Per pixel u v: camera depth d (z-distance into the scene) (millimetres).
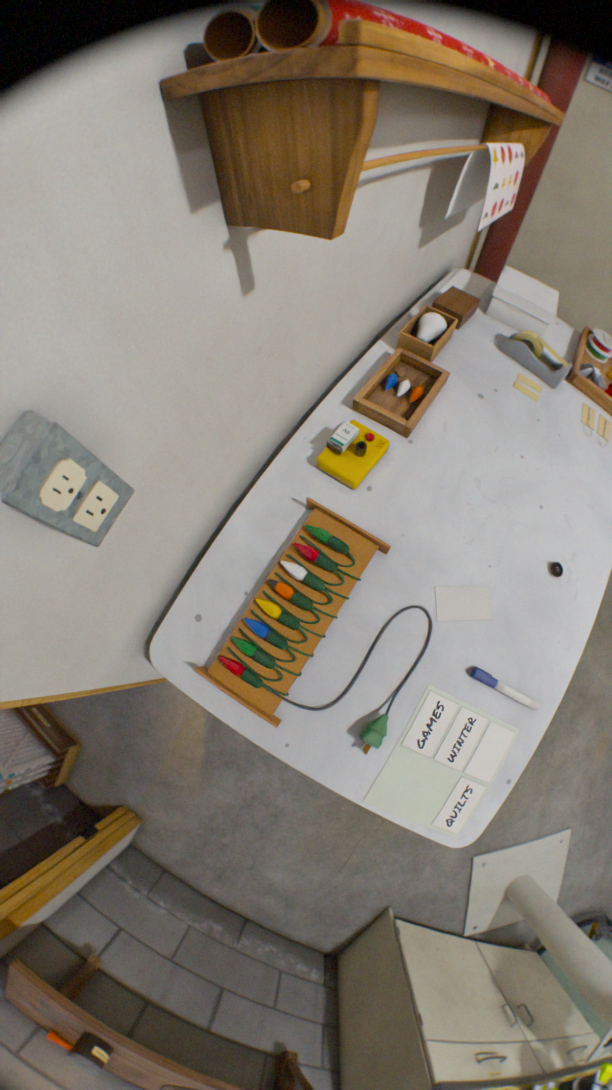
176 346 235
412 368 541
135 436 264
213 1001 550
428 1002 529
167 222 132
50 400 164
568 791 1107
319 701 462
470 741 450
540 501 508
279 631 458
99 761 1126
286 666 451
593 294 1060
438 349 533
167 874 1035
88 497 197
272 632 442
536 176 330
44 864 587
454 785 441
